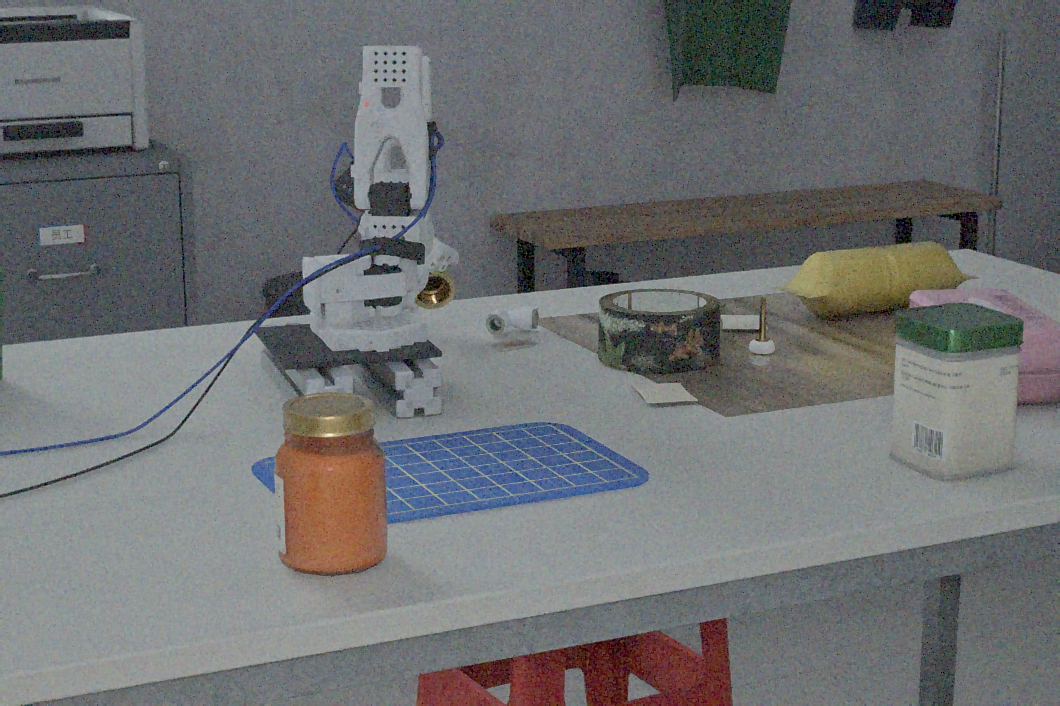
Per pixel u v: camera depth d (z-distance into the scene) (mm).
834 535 1296
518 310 1872
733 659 2957
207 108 3948
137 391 1659
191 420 1570
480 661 1234
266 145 4020
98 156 3354
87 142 3372
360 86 1684
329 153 4083
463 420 1569
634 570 1233
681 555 1255
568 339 1841
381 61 1645
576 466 1437
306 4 3988
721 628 2381
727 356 1774
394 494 1373
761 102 4510
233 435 1528
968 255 2249
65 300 3284
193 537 1291
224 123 3971
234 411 1596
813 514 1335
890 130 4684
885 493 1380
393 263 1638
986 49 4753
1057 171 4935
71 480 1414
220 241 4024
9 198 3205
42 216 3235
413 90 1645
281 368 1671
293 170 4058
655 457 1467
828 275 1893
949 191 4573
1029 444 1498
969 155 4803
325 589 1196
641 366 1714
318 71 4032
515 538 1288
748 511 1342
